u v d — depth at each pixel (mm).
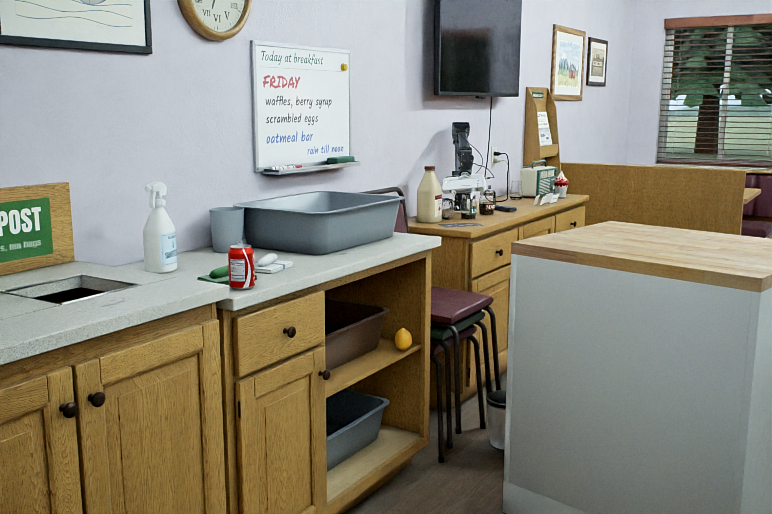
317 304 2266
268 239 2570
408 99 3668
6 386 1459
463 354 3481
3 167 2002
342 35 3178
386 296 2985
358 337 2745
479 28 3972
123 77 2289
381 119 3488
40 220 2081
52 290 1951
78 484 1608
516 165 4844
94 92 2210
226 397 2007
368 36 3336
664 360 2228
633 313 2273
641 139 6821
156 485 1795
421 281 2867
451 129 4065
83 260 2235
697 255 2314
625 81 6674
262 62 2773
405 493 2831
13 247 2023
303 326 2219
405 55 3606
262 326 2067
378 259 2497
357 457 2801
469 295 3246
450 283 3458
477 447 3211
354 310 2965
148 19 2321
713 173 4742
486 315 3605
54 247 2126
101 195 2265
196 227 2597
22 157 2044
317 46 3047
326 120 3126
